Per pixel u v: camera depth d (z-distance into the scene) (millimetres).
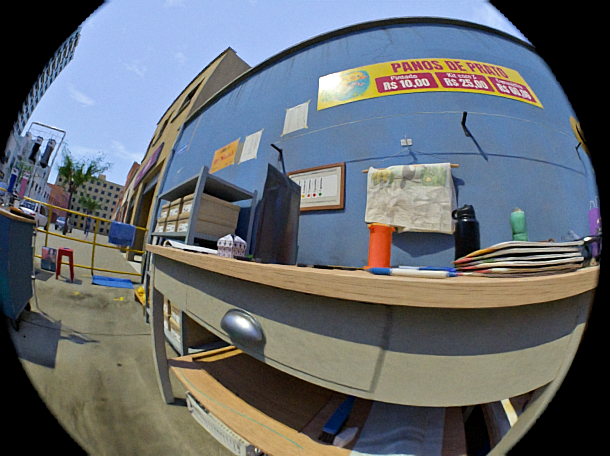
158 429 297
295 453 245
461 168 654
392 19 847
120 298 1550
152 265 584
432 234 713
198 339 966
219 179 1045
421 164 738
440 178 667
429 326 147
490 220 551
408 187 745
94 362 433
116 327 932
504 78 359
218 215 1132
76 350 393
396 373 151
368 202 889
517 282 83
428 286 136
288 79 1507
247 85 1982
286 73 1561
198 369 584
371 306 184
